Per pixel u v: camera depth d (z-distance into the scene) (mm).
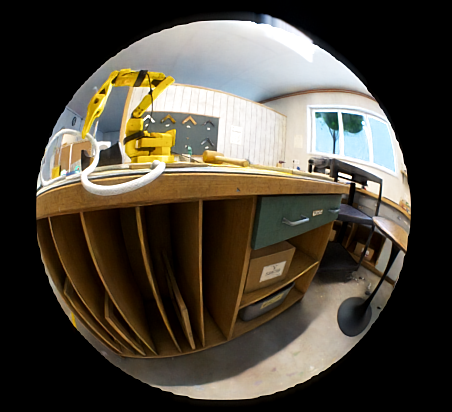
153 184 203
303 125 2327
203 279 775
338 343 400
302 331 655
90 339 252
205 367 451
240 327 676
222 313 598
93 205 163
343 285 994
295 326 713
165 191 215
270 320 799
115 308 468
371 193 1049
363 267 1163
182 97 1685
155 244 721
